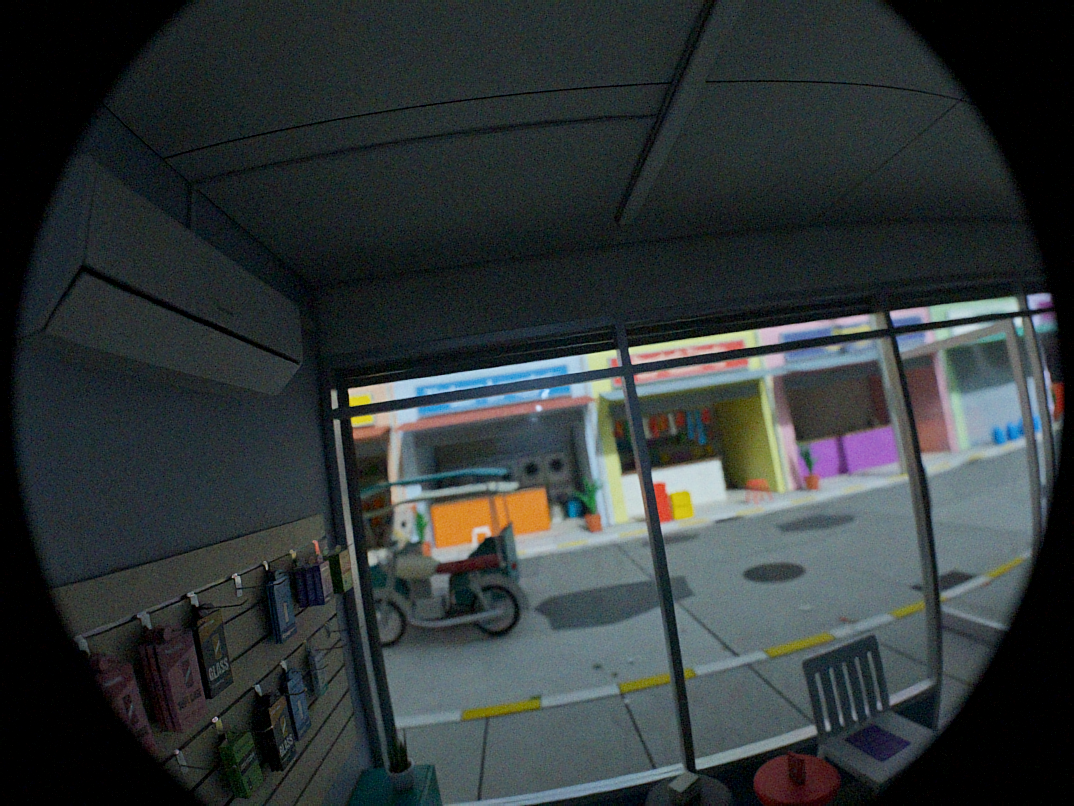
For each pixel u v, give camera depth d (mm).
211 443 1154
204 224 1226
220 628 974
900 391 2077
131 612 759
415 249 1839
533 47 954
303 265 1798
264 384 1251
